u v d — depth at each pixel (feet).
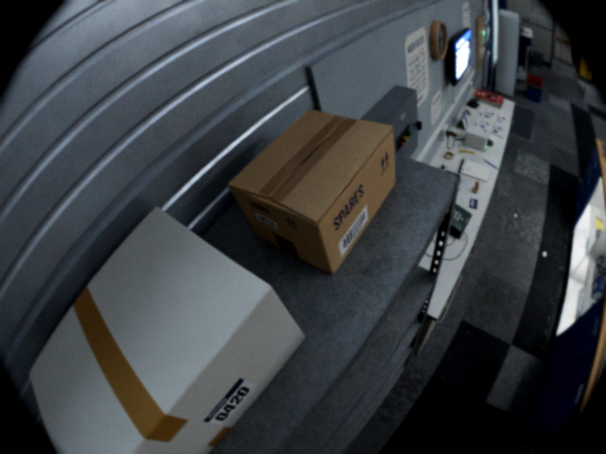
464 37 4.806
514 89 12.650
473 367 5.907
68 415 0.882
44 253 1.269
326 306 1.652
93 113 1.270
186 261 1.298
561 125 10.087
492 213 8.391
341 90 2.818
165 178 1.836
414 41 3.645
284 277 1.836
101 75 1.193
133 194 1.702
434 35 3.933
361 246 1.840
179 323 1.102
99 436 0.813
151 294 1.228
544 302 6.143
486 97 7.273
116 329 1.148
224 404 1.163
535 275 6.705
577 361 3.350
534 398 4.477
